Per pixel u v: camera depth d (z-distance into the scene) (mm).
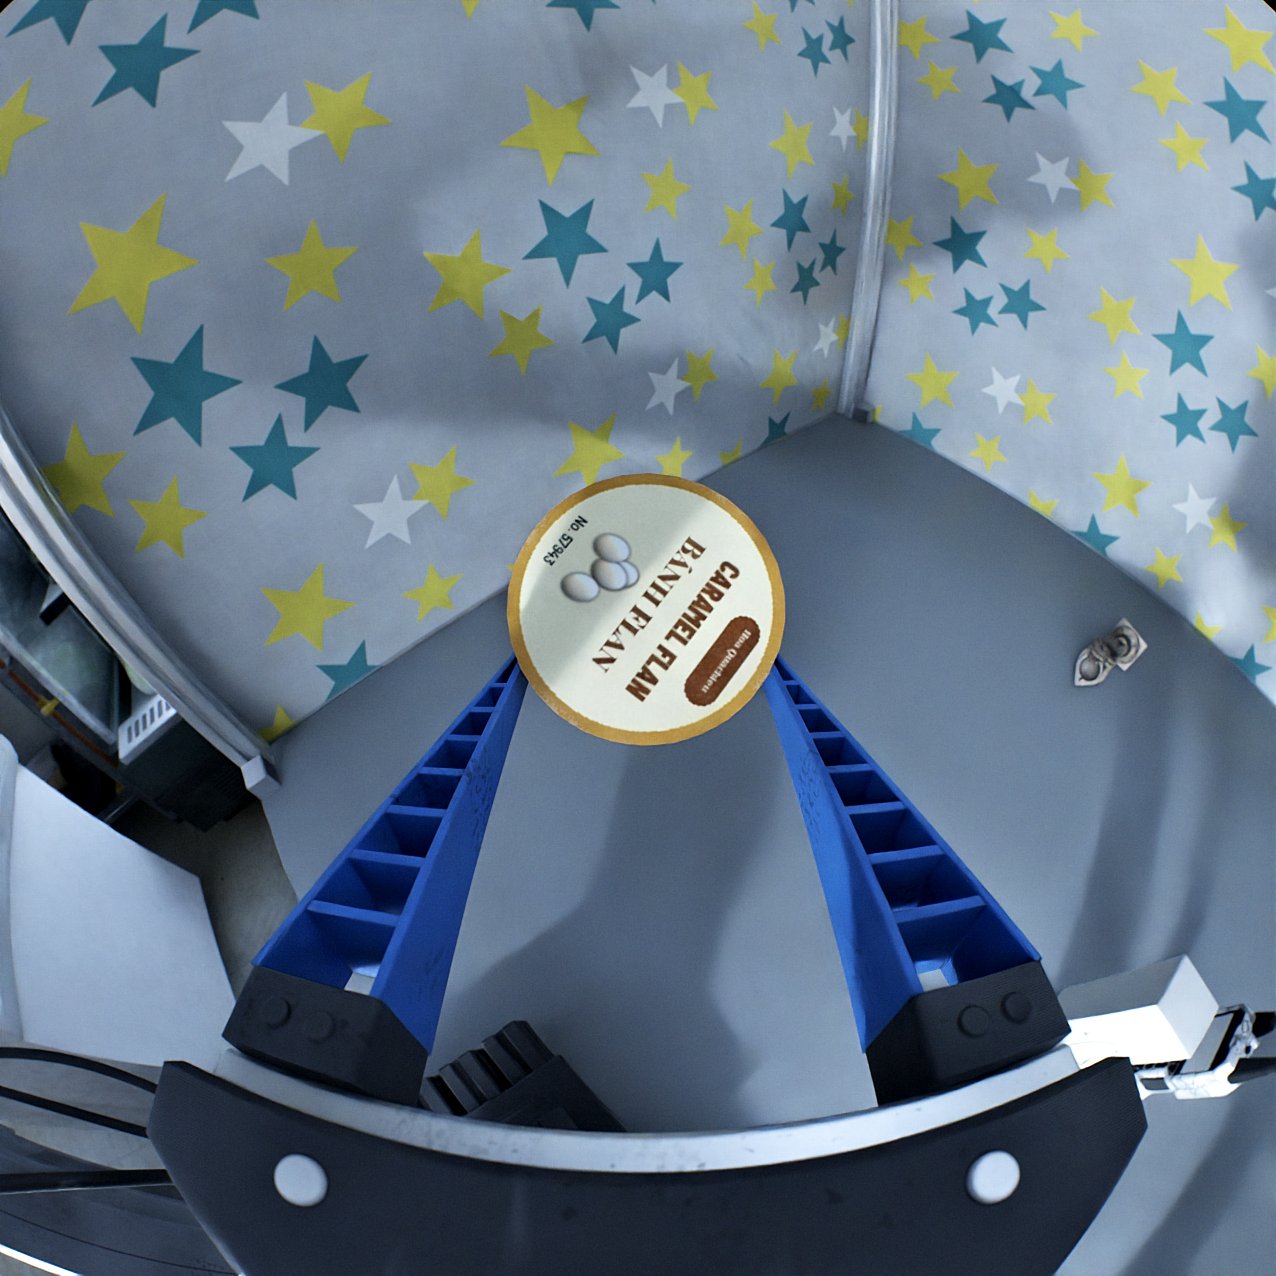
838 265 581
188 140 129
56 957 415
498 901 360
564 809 407
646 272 427
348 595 435
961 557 568
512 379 419
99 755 857
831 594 537
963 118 342
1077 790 369
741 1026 294
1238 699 392
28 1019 272
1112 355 409
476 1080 251
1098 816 349
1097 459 506
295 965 57
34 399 152
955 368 613
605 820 399
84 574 223
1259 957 203
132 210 134
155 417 231
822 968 314
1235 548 372
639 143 323
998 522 612
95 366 178
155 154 120
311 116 171
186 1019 656
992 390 586
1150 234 268
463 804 88
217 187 166
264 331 256
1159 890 289
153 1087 80
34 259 101
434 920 70
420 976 62
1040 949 290
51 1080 287
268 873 1163
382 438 373
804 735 104
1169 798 341
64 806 653
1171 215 230
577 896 362
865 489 659
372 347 320
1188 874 288
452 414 403
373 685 494
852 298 645
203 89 109
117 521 245
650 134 321
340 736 457
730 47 276
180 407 242
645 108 298
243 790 1172
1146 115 163
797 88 343
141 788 909
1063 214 343
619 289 424
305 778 428
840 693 460
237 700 401
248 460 303
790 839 379
